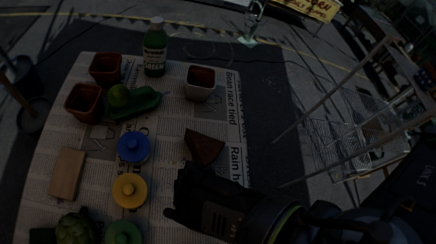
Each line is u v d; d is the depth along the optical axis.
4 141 0.832
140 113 0.521
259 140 1.448
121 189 0.359
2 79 0.541
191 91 0.542
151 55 0.513
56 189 0.335
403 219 0.085
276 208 0.122
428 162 0.122
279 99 1.744
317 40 2.782
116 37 1.588
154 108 0.530
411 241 0.064
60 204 0.333
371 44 4.136
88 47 1.437
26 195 0.307
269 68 1.945
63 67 1.262
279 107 1.691
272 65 1.990
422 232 0.070
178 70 0.642
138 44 1.613
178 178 0.194
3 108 0.921
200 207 0.156
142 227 0.375
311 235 0.098
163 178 0.450
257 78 1.804
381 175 1.673
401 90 2.280
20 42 1.230
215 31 2.028
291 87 1.893
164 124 0.526
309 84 2.028
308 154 1.516
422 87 0.482
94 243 0.286
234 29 2.161
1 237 0.575
